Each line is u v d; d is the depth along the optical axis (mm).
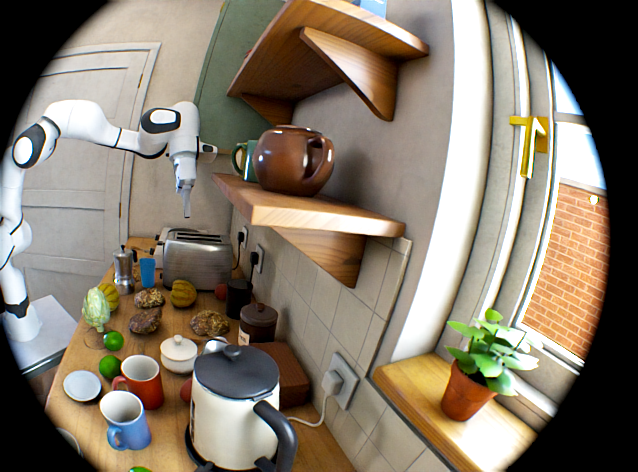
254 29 750
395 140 391
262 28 758
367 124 459
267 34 341
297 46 379
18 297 496
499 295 342
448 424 235
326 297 542
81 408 335
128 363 437
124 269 803
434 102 312
